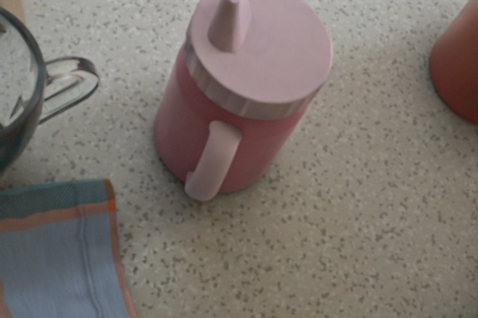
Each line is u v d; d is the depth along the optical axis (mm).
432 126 506
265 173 459
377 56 520
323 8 527
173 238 426
